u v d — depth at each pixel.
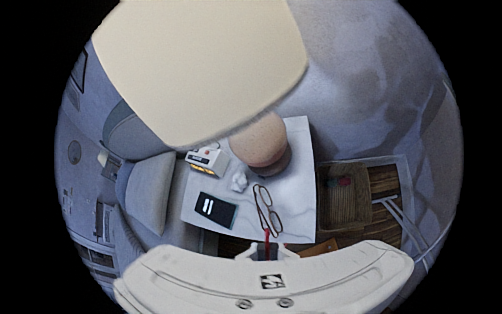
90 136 0.633
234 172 0.381
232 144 0.242
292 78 0.088
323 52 0.216
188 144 0.099
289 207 0.288
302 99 0.365
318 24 0.155
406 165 0.493
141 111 0.069
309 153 0.331
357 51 0.179
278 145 0.237
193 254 0.076
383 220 0.524
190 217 0.360
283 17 0.055
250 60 0.062
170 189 0.551
